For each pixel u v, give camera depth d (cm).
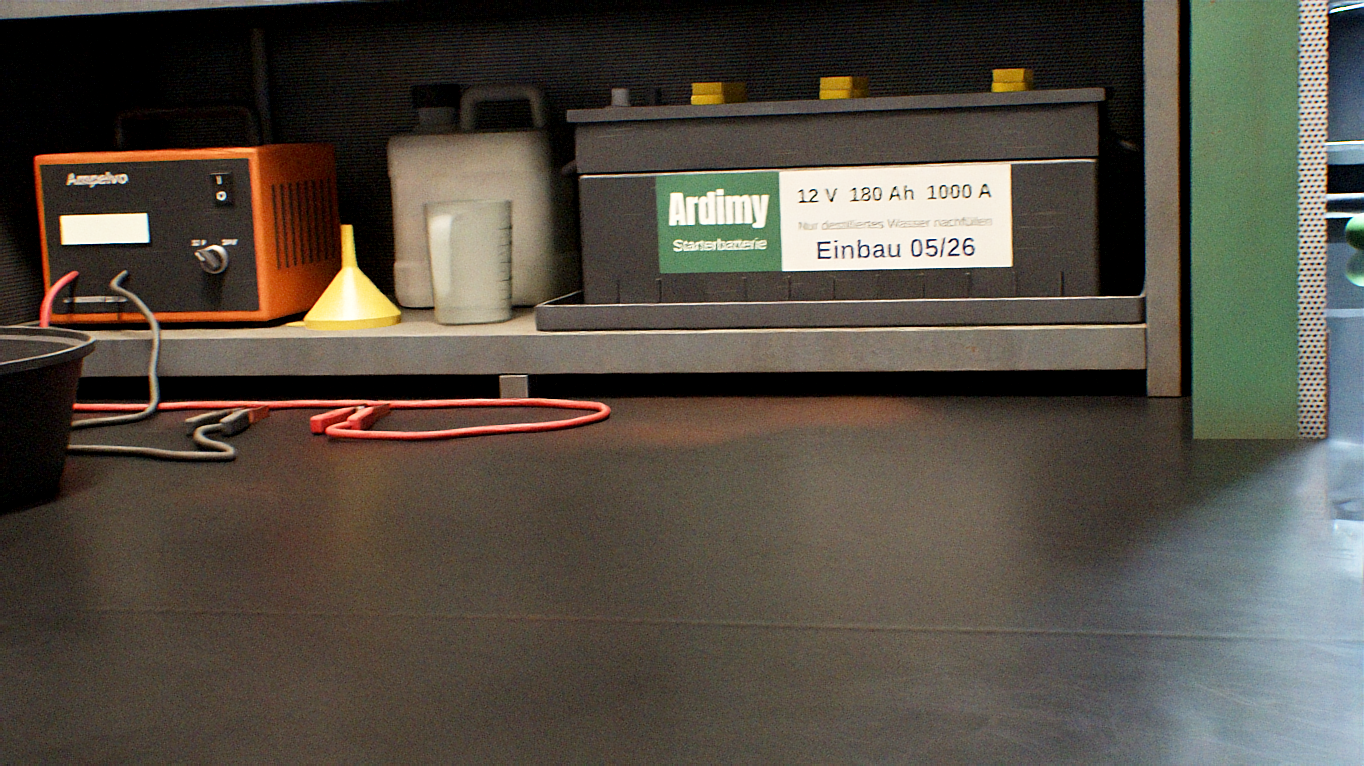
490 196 218.2
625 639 106.3
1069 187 182.8
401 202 221.1
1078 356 181.9
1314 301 155.6
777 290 190.8
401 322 209.9
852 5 225.4
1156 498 136.9
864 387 194.6
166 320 211.2
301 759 88.7
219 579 124.2
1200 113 155.6
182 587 122.5
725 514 137.4
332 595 118.8
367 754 89.0
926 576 117.4
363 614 114.0
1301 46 153.2
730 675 98.8
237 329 209.6
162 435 182.7
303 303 216.4
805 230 189.3
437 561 126.6
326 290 208.5
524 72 236.0
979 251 185.6
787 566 121.3
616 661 102.1
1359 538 122.7
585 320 194.2
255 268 207.6
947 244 186.2
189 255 209.3
